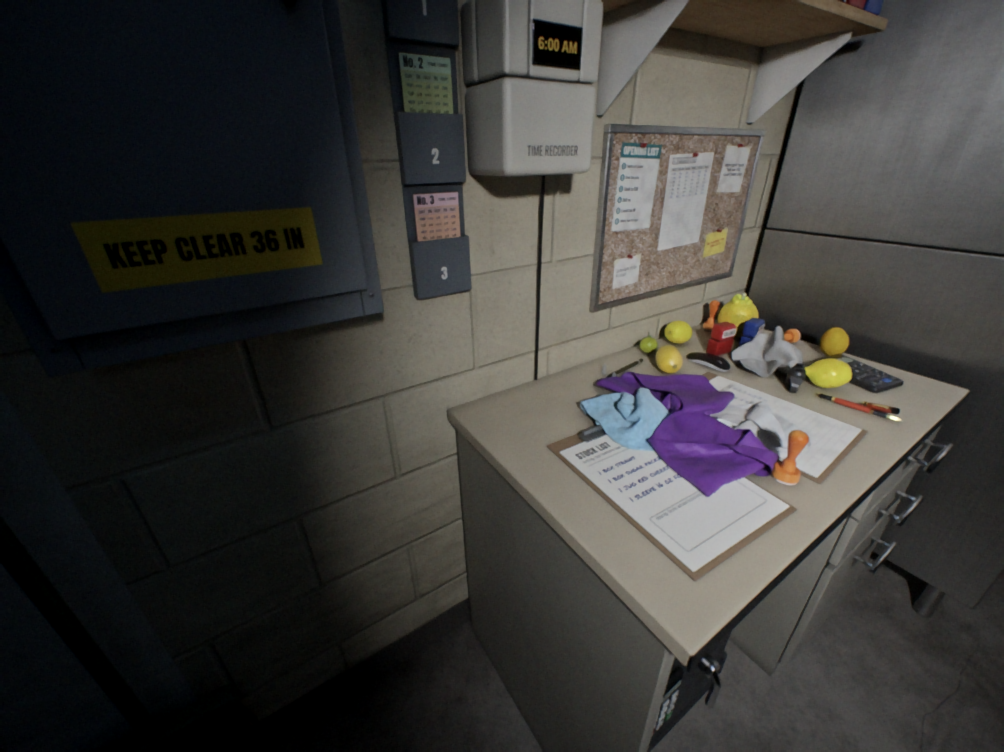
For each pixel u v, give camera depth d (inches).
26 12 13.63
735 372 39.96
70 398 21.67
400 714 40.41
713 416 32.63
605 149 34.01
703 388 35.96
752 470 26.38
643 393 33.68
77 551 24.39
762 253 51.16
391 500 35.83
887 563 54.55
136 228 16.99
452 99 26.33
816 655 44.66
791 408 33.79
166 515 26.34
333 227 20.98
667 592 19.91
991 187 34.89
